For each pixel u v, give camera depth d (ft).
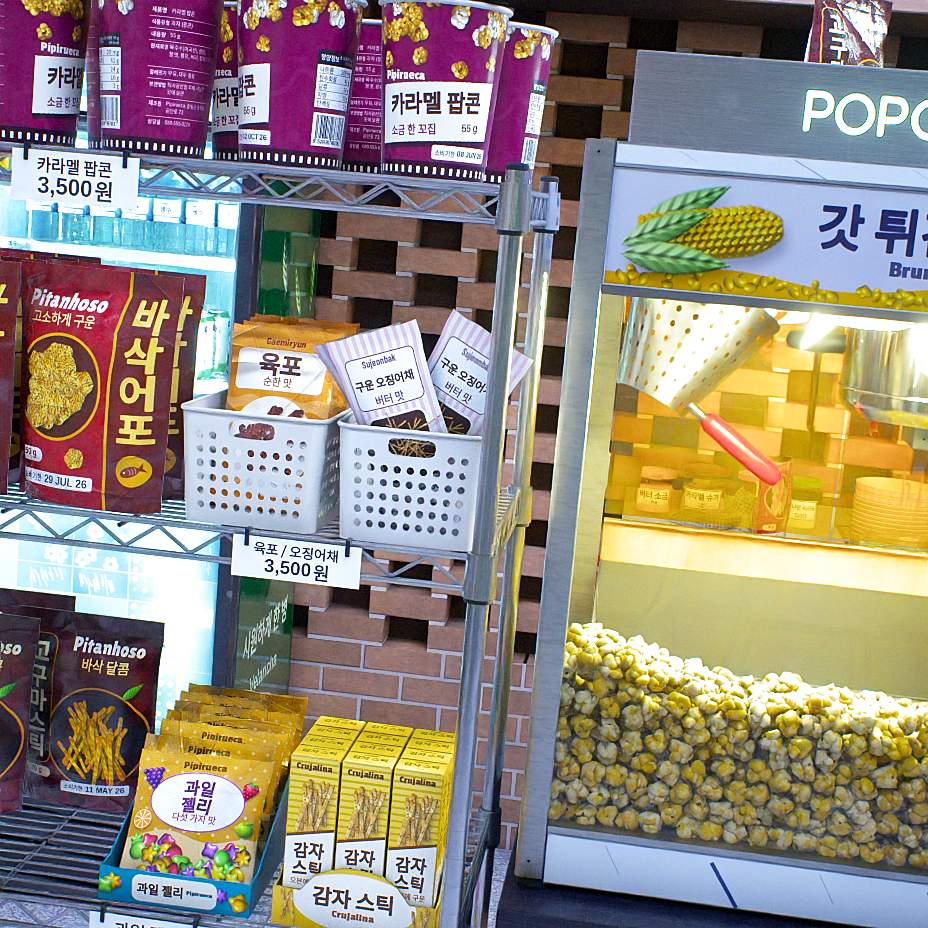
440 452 4.291
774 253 4.485
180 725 5.019
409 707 12.242
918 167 4.386
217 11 4.347
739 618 6.600
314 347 4.308
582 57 11.595
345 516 4.362
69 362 4.430
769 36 11.399
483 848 5.367
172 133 4.318
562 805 4.916
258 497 4.601
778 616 6.577
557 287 11.881
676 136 4.930
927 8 8.785
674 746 4.807
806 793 4.754
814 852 4.857
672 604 6.628
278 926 4.571
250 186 9.776
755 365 11.777
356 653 12.228
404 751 4.613
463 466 4.293
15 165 4.247
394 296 11.753
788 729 4.733
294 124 4.246
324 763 4.496
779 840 4.801
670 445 11.954
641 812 4.917
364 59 4.791
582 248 4.536
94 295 4.458
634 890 4.830
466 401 4.293
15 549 10.377
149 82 4.265
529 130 4.633
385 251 12.011
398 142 4.234
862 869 4.722
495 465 4.189
